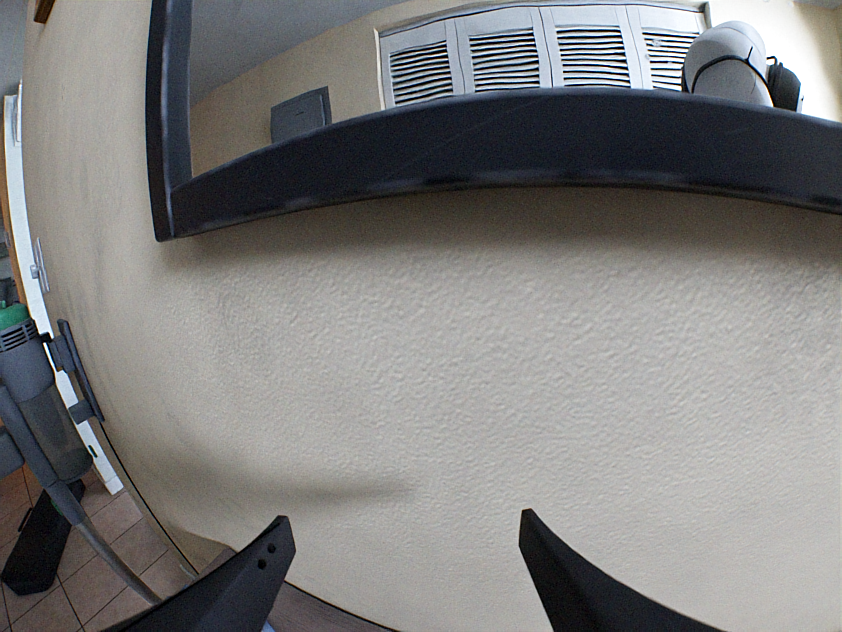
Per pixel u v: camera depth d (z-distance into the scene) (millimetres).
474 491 131
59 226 277
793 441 69
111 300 230
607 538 114
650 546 107
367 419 139
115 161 167
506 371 108
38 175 306
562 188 84
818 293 56
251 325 149
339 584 229
